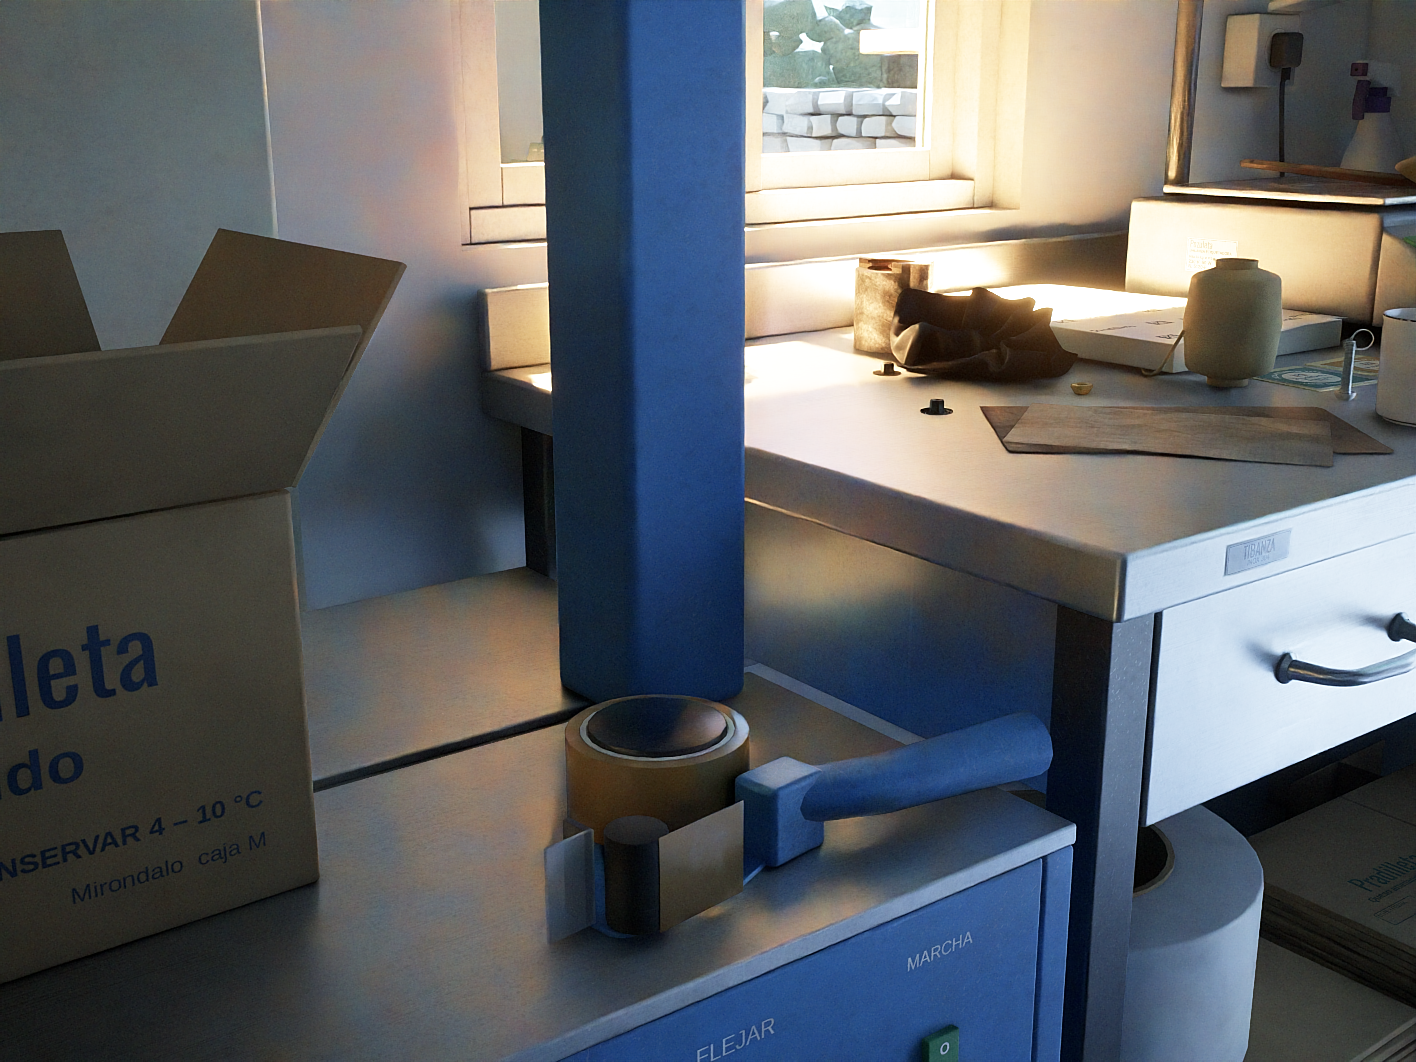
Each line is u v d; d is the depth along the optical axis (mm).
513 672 1053
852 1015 760
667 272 899
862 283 1437
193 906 740
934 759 820
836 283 1568
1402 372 1115
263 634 731
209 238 1140
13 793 676
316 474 1321
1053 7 1717
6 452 598
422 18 1289
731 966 704
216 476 683
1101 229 1843
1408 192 1517
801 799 790
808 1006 740
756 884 774
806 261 1542
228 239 897
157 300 1127
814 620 1155
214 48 1113
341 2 1246
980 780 833
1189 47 1645
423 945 721
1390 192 1520
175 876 731
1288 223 1530
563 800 865
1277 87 1982
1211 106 1913
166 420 627
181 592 703
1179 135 1670
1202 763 963
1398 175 1615
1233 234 1581
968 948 803
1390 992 1525
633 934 719
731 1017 711
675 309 908
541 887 772
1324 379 1290
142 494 669
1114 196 1844
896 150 1729
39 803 685
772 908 752
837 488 1004
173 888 732
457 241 1352
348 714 985
